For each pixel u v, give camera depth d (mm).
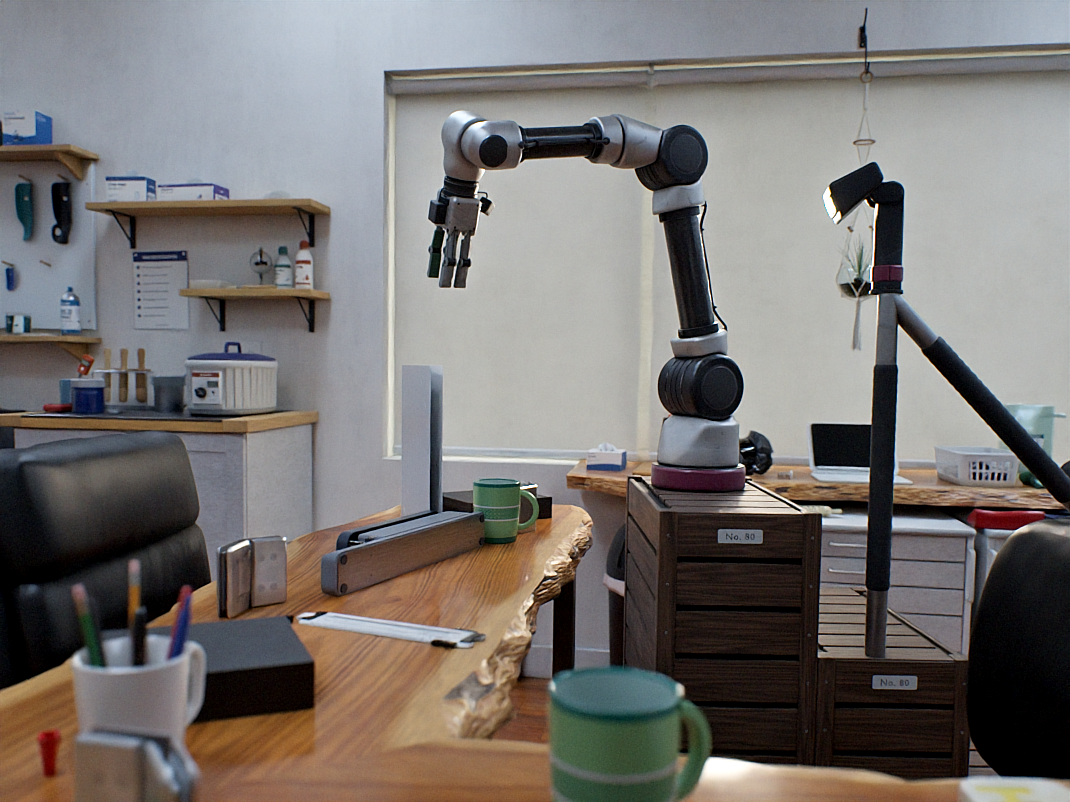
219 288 3284
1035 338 3076
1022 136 3045
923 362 3138
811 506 2743
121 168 3485
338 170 3347
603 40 3165
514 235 3341
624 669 672
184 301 3472
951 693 1514
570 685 660
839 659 1516
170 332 3493
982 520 2585
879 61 3070
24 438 2985
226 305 3449
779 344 3212
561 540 1763
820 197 3161
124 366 3339
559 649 2124
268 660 889
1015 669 1184
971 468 2776
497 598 1319
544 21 3194
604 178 3276
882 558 1506
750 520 1501
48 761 736
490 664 1050
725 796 719
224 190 3338
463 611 1247
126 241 3500
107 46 3465
